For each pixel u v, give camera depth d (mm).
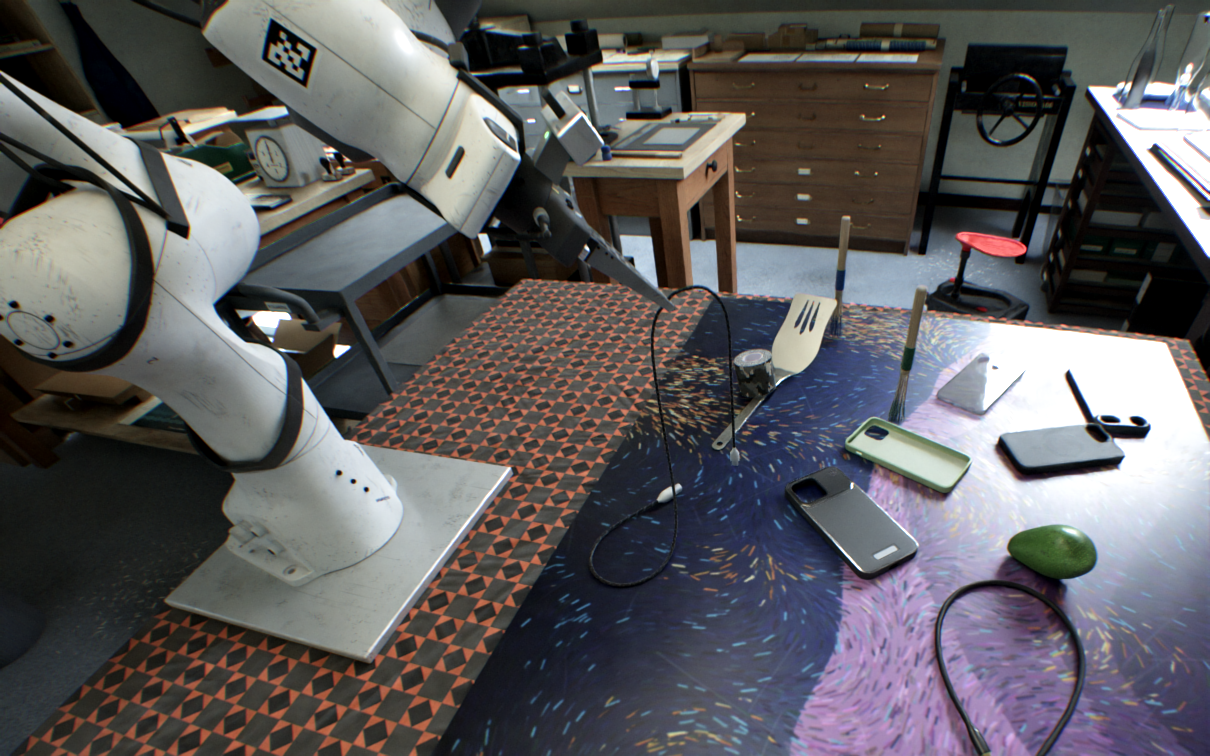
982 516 677
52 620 1723
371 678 572
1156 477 709
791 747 505
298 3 299
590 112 1894
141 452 2306
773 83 2736
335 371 1673
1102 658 546
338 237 1499
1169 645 552
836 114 2762
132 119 3501
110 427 2051
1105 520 665
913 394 846
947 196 3644
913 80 2575
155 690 572
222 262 470
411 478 756
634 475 753
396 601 619
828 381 877
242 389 499
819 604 605
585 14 3397
